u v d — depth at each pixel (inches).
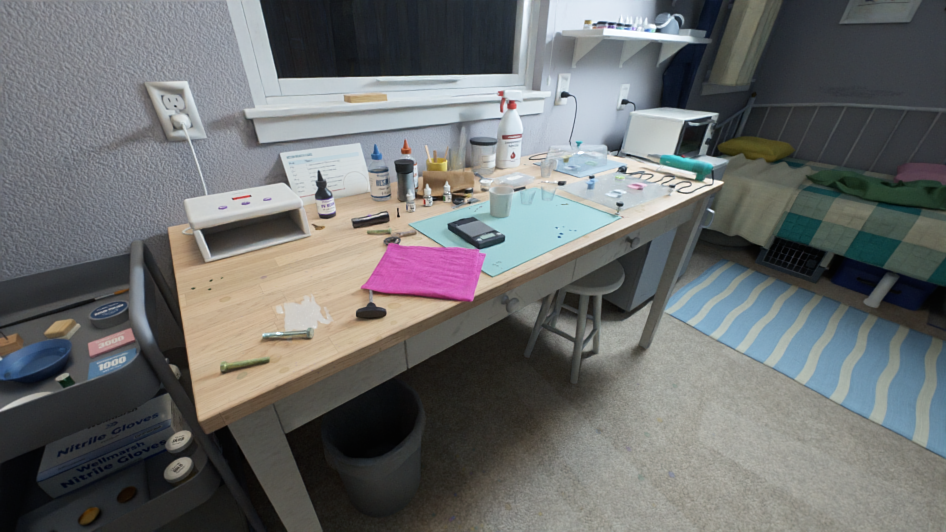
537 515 39.60
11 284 27.02
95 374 22.65
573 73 57.26
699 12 72.60
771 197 79.82
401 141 43.58
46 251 28.47
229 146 33.06
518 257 28.73
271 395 17.47
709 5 68.98
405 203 38.59
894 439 48.50
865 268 77.06
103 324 26.50
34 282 27.74
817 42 94.93
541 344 62.94
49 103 25.46
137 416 29.75
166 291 32.26
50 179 27.00
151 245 32.51
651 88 73.24
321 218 34.72
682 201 41.08
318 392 21.05
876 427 50.04
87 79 26.09
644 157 65.74
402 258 28.07
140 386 20.78
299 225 31.61
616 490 42.05
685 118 59.38
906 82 85.70
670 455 45.89
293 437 46.93
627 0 58.01
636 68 67.19
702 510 40.39
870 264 71.06
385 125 40.97
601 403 52.53
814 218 75.59
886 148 91.28
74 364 23.63
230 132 32.67
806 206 75.87
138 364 20.56
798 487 42.78
